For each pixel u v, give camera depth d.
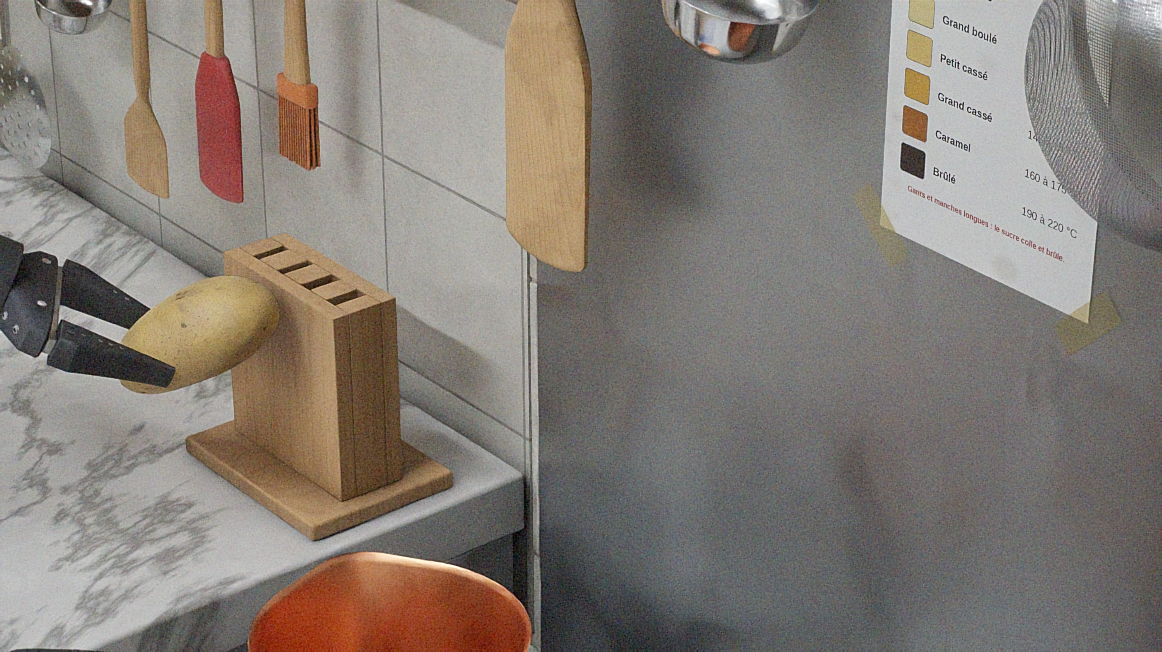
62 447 1.914
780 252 1.618
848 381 1.604
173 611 1.734
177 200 2.166
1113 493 1.464
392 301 1.792
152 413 1.956
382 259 1.958
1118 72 1.377
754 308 1.652
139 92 2.049
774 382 1.657
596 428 1.814
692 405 1.727
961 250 1.499
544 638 1.936
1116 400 1.443
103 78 2.203
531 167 1.682
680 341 1.717
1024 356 1.486
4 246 1.750
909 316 1.548
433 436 1.926
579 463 1.841
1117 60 1.239
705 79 1.626
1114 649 1.497
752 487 1.703
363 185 1.949
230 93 1.951
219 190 1.996
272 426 1.868
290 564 1.782
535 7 1.629
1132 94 1.239
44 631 1.714
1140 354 1.420
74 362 1.723
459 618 1.696
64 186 2.311
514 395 1.878
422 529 1.841
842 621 1.673
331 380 1.789
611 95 1.700
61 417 1.951
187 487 1.866
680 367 1.725
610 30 1.682
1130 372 1.429
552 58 1.631
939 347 1.536
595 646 1.889
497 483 1.871
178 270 2.154
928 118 1.489
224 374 2.006
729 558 1.743
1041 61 1.281
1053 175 1.430
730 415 1.700
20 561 1.785
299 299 1.791
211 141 1.984
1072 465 1.482
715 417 1.712
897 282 1.547
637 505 1.803
